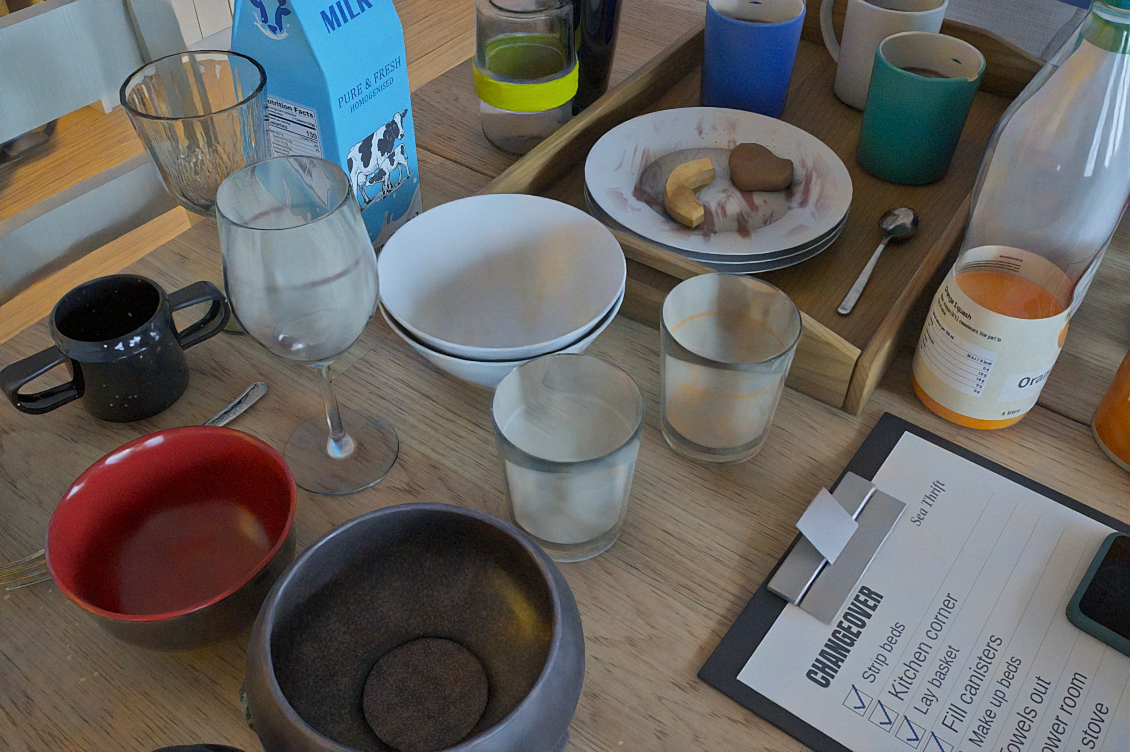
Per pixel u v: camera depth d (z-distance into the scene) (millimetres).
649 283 722
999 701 500
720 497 596
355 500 593
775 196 762
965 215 724
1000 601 541
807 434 632
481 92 814
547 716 425
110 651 522
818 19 977
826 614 533
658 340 693
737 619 534
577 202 793
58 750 483
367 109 672
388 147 708
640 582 553
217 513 561
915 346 690
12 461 613
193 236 775
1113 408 608
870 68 867
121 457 529
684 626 534
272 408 646
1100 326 707
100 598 511
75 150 2241
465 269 682
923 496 592
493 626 515
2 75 713
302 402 649
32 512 585
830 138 866
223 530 556
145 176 823
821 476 608
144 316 661
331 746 405
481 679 498
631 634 530
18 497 593
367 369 671
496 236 685
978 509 585
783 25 810
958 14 1974
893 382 665
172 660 518
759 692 503
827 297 712
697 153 804
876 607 538
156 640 476
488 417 641
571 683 439
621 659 520
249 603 486
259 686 429
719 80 853
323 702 485
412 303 644
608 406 560
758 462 615
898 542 568
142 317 662
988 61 909
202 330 672
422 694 494
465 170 841
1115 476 608
